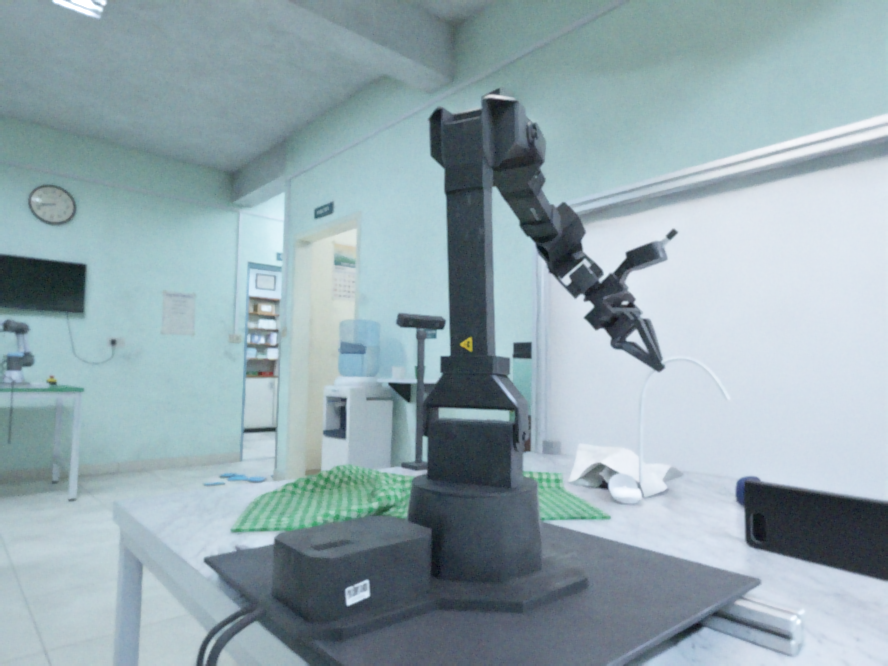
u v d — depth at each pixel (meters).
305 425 4.864
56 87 4.266
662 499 1.039
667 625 0.427
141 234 5.436
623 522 0.870
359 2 2.995
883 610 0.552
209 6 3.288
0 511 3.765
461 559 0.488
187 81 4.146
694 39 2.330
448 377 0.550
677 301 1.391
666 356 1.405
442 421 0.556
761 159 1.225
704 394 1.329
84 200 5.133
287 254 4.966
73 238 5.065
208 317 5.826
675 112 2.373
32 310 4.847
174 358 5.593
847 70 1.923
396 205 3.811
